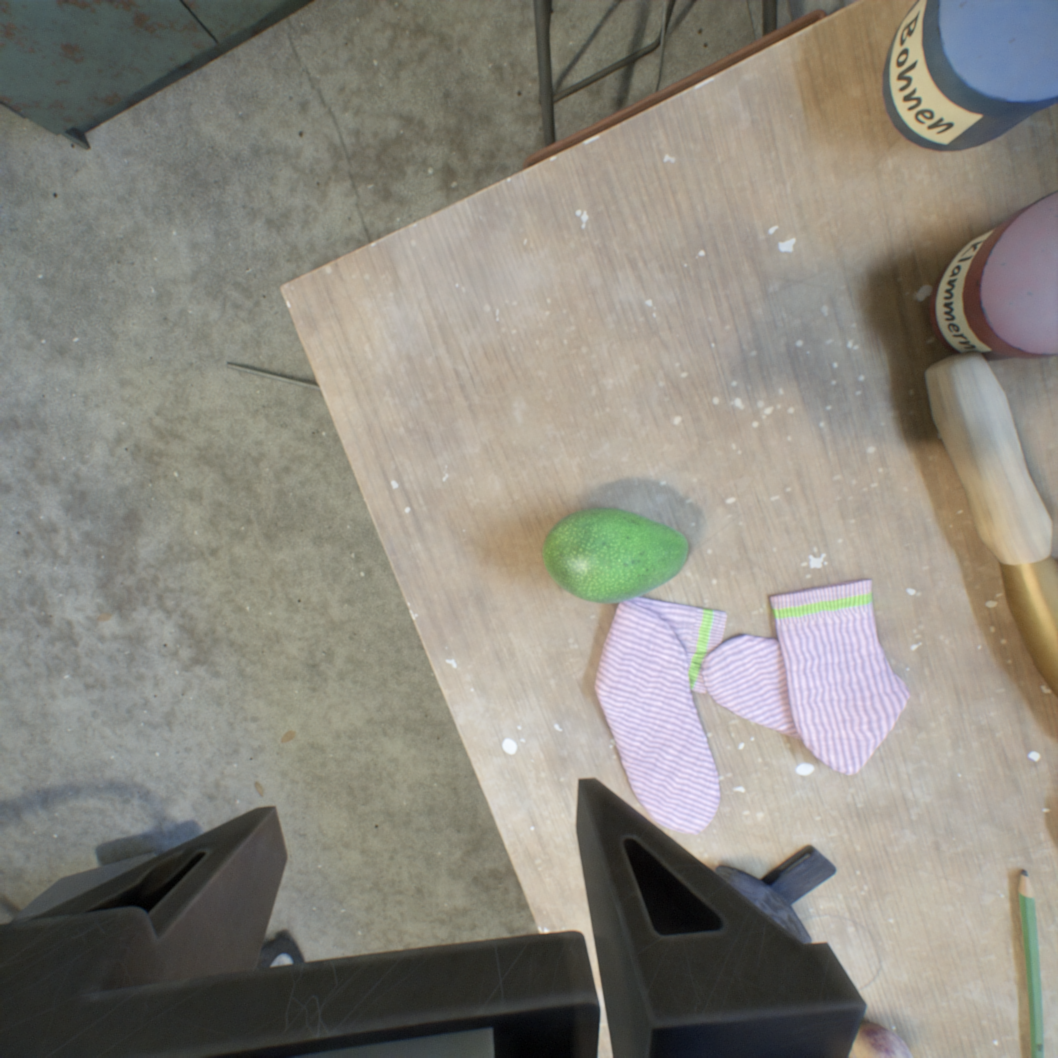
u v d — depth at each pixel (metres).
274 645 1.362
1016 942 0.354
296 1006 0.056
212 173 1.153
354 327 0.330
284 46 1.087
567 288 0.310
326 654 1.348
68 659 1.453
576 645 0.352
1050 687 0.309
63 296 1.251
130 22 0.943
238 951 0.092
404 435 0.340
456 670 0.367
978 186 0.277
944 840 0.346
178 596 1.370
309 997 0.057
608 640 0.340
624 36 1.009
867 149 0.279
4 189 1.219
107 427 1.302
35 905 1.312
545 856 0.387
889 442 0.304
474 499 0.342
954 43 0.229
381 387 0.335
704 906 0.090
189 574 1.354
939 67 0.236
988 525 0.290
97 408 1.296
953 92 0.238
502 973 0.059
